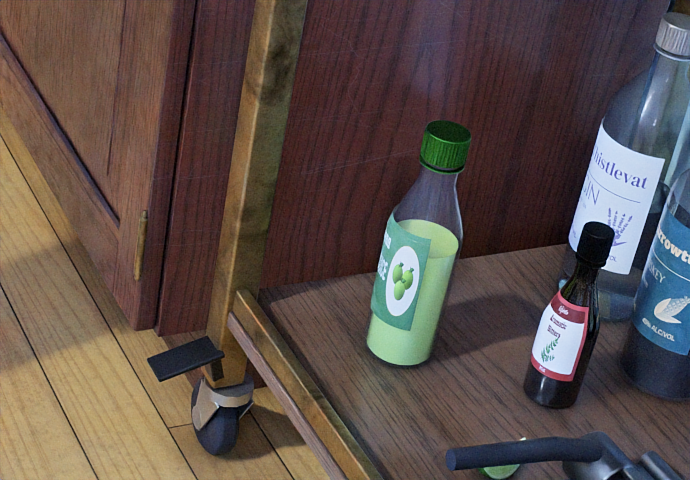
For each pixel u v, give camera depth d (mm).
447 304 1283
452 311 1275
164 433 1339
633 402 1208
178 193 1246
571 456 1057
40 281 1501
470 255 1450
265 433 1363
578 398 1201
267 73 1107
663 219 1169
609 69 1397
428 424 1141
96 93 1332
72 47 1377
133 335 1453
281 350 1151
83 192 1394
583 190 1275
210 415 1279
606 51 1383
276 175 1165
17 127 1567
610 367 1245
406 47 1271
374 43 1253
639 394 1219
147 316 1310
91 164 1382
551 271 1357
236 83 1211
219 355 1237
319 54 1233
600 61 1386
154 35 1190
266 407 1395
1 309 1451
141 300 1297
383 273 1161
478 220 1428
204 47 1178
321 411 1098
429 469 1096
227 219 1191
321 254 1358
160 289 1303
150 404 1370
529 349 1247
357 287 1282
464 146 1104
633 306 1217
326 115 1272
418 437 1125
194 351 1242
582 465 1077
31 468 1270
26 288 1487
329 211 1334
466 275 1327
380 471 1085
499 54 1324
